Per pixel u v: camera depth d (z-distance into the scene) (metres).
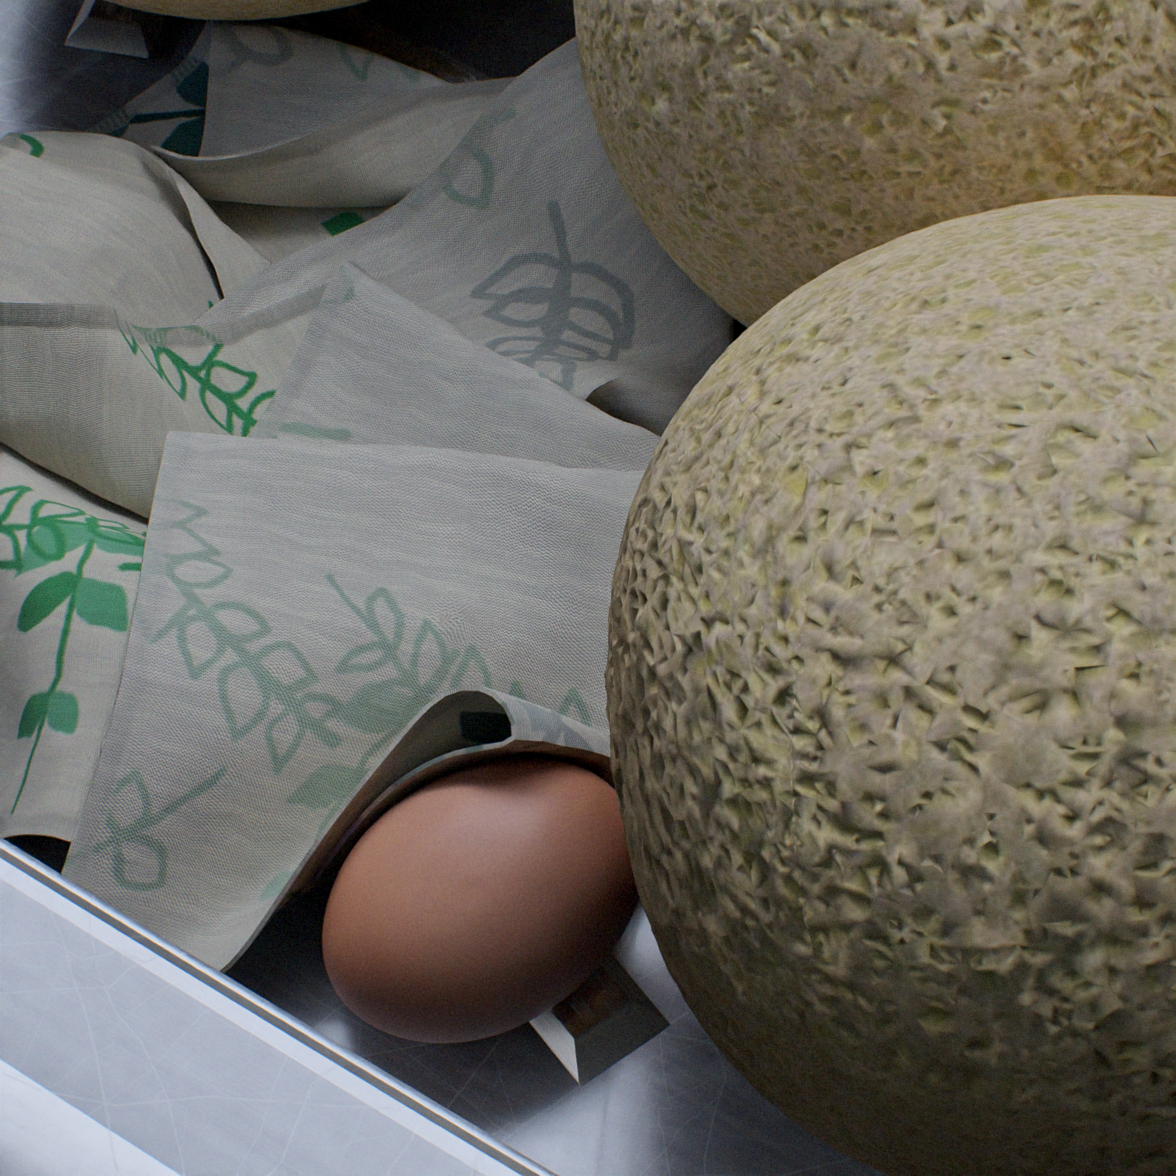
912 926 0.360
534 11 0.611
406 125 0.570
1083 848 0.351
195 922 0.478
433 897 0.448
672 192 0.487
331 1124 0.289
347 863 0.463
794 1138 0.468
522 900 0.448
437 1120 0.290
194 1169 0.287
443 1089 0.475
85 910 0.304
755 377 0.394
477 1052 0.478
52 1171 0.286
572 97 0.566
